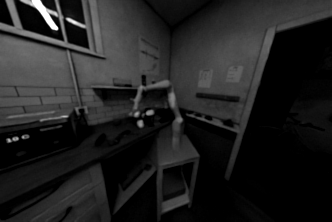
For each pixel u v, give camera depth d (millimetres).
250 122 2120
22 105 539
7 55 480
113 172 1027
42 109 600
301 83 1531
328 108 1381
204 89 1183
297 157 1617
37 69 560
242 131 918
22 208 335
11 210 313
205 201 888
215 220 762
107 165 1029
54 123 463
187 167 1261
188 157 651
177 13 1176
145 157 1275
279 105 1749
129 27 949
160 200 659
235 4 837
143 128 861
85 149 541
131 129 826
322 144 1459
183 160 624
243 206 868
